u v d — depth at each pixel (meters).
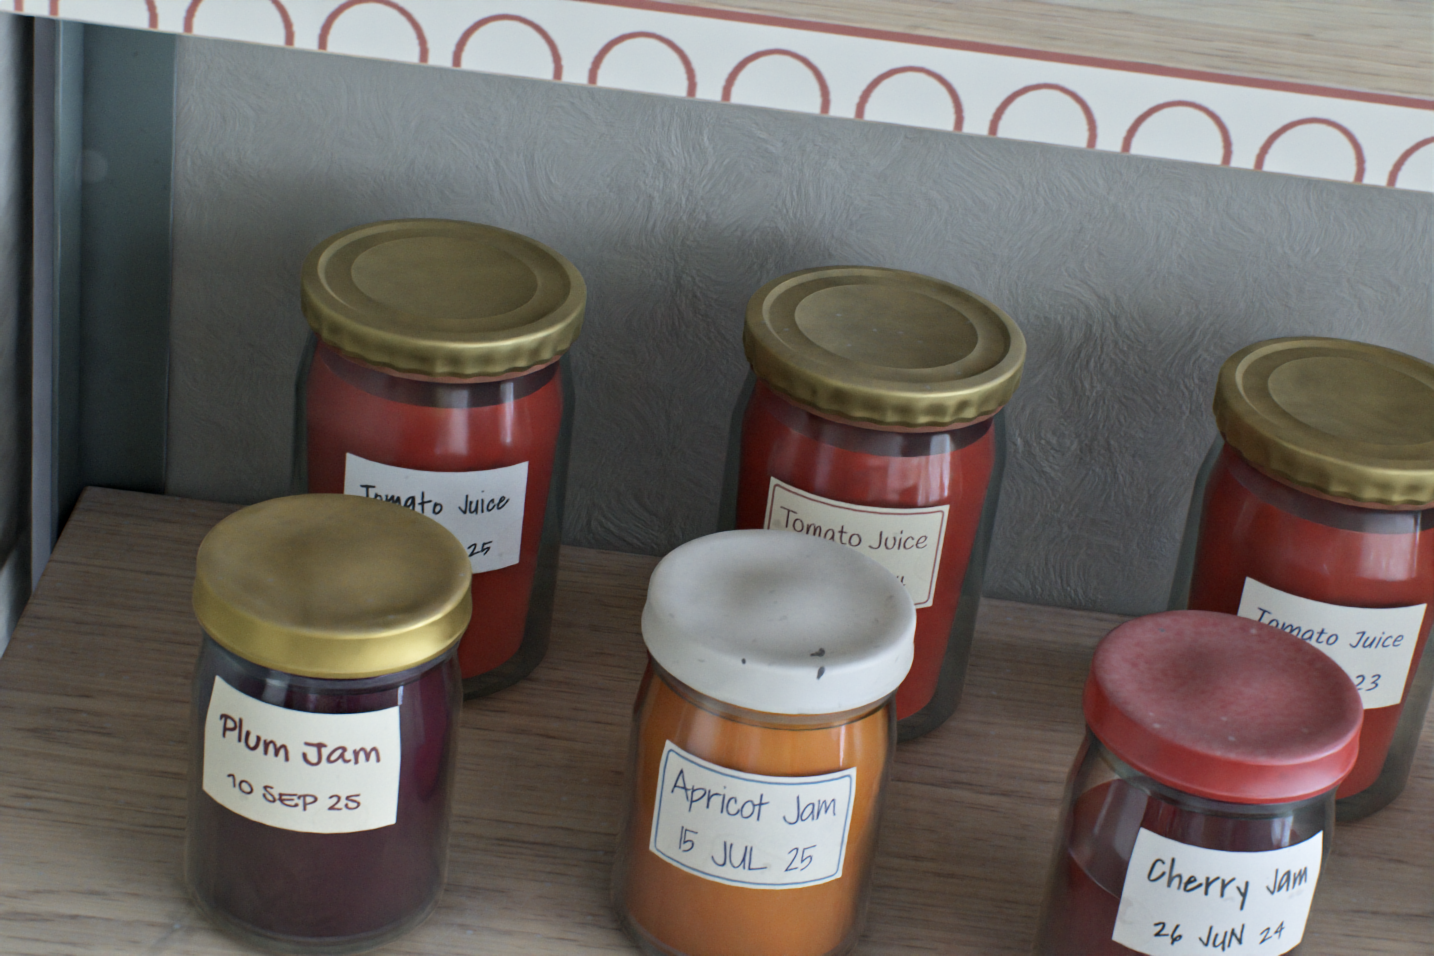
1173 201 0.960
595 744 0.918
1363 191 0.956
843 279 0.931
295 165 0.968
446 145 0.962
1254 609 0.893
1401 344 0.981
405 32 0.616
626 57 0.616
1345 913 0.887
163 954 0.806
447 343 0.861
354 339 0.867
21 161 0.955
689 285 0.983
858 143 0.956
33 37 0.950
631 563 1.015
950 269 0.975
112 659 0.927
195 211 0.978
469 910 0.839
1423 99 0.613
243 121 0.962
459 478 0.883
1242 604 0.895
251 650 0.766
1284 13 0.648
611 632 0.975
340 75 0.952
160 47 0.944
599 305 0.988
